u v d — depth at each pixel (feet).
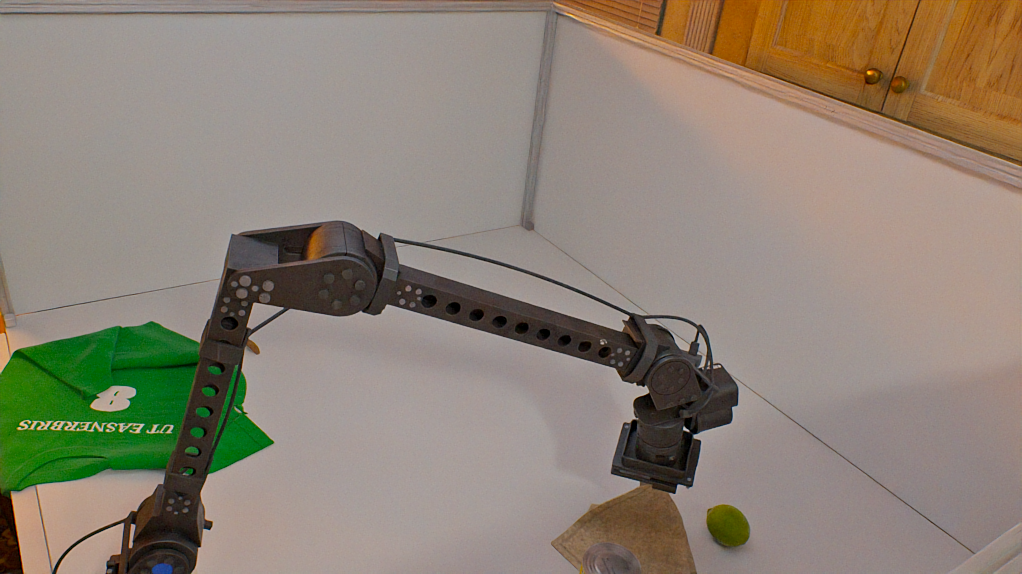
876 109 5.452
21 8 4.113
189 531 2.832
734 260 5.006
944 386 4.008
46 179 4.622
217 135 5.054
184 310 5.146
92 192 4.797
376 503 3.876
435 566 3.585
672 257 5.468
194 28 4.680
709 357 3.063
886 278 4.158
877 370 4.308
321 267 2.343
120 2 4.348
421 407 4.559
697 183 5.141
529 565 3.651
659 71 5.231
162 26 4.580
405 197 6.083
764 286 4.845
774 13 5.938
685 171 5.210
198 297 5.300
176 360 4.558
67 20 4.307
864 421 4.439
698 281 5.305
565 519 3.927
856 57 5.505
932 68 5.119
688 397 3.040
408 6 5.306
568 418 4.625
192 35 4.692
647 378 2.944
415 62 5.588
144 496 3.748
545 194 6.585
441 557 3.633
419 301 2.580
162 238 5.173
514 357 5.109
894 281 4.124
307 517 3.749
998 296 3.702
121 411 4.220
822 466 4.510
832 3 5.555
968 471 3.990
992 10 4.747
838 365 4.510
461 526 3.809
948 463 4.070
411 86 5.660
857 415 4.470
